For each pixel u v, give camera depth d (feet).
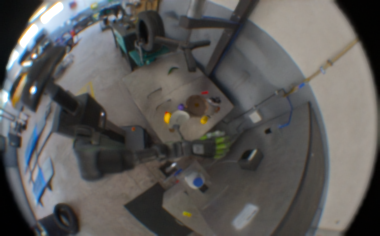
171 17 2.770
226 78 3.248
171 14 2.631
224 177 2.147
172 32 3.452
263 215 0.635
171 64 3.302
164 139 2.539
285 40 1.013
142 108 2.643
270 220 0.502
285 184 0.747
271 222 0.469
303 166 0.662
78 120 0.869
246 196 1.148
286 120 1.797
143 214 3.530
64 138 3.285
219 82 3.625
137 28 2.764
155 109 2.712
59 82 3.824
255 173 1.458
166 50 4.034
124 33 3.057
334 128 0.660
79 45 5.471
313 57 0.653
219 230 0.832
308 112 1.124
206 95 3.182
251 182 1.344
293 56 1.099
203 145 1.199
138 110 5.097
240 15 1.197
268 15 0.860
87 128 1.023
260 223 0.562
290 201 0.494
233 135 4.626
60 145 3.011
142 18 2.055
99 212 2.751
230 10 1.386
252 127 3.555
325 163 0.984
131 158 0.810
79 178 3.035
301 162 0.736
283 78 1.660
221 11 1.562
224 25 1.367
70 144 3.394
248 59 2.170
